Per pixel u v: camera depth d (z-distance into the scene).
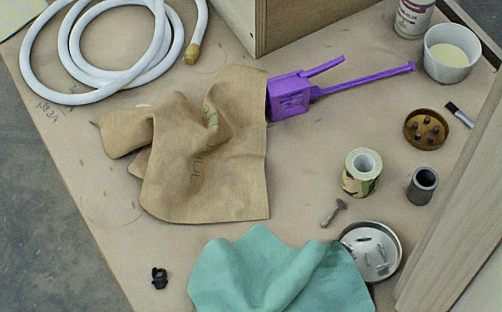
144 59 0.993
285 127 0.986
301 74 0.952
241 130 0.967
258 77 0.945
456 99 1.027
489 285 0.605
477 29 1.251
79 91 0.998
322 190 0.941
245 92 0.944
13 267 1.616
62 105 0.985
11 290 1.588
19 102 1.844
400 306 0.807
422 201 0.928
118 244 0.887
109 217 0.905
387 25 1.089
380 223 0.902
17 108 1.834
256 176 0.921
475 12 2.088
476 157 0.515
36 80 0.987
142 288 0.861
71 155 0.946
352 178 0.901
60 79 1.007
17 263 1.622
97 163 0.942
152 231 0.899
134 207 0.914
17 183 1.725
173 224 0.905
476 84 1.043
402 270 0.892
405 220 0.926
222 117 0.943
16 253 1.634
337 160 0.965
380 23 1.090
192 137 0.885
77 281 1.610
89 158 0.946
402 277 0.814
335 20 1.080
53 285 1.601
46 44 1.038
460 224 0.586
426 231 0.699
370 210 0.930
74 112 0.980
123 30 1.057
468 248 0.594
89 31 1.054
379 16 1.097
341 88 1.003
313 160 0.963
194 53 1.017
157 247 0.889
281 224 0.914
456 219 0.589
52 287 1.599
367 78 1.012
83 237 1.665
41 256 1.634
